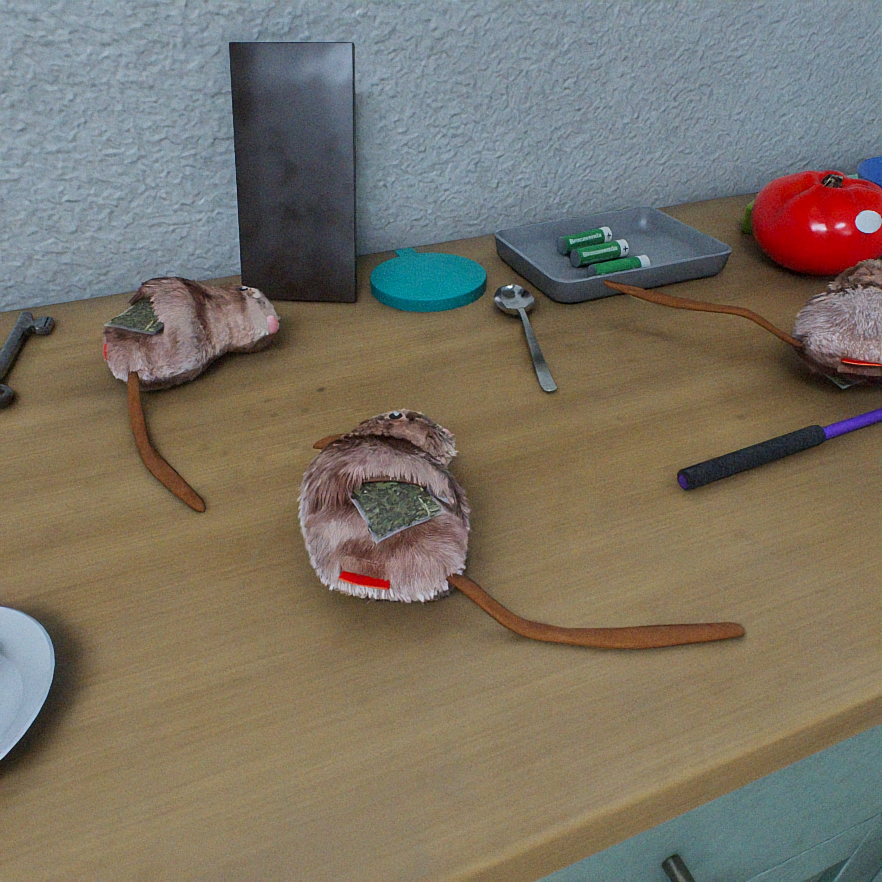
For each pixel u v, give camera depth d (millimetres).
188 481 367
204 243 566
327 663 276
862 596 299
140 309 430
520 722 254
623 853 301
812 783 345
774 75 674
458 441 392
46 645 265
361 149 571
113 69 481
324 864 217
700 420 405
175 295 427
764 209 553
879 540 325
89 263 542
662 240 621
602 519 339
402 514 280
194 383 446
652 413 411
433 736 250
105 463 381
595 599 299
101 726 255
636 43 607
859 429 395
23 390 442
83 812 231
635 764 241
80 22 461
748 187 736
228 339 456
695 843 329
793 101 698
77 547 329
